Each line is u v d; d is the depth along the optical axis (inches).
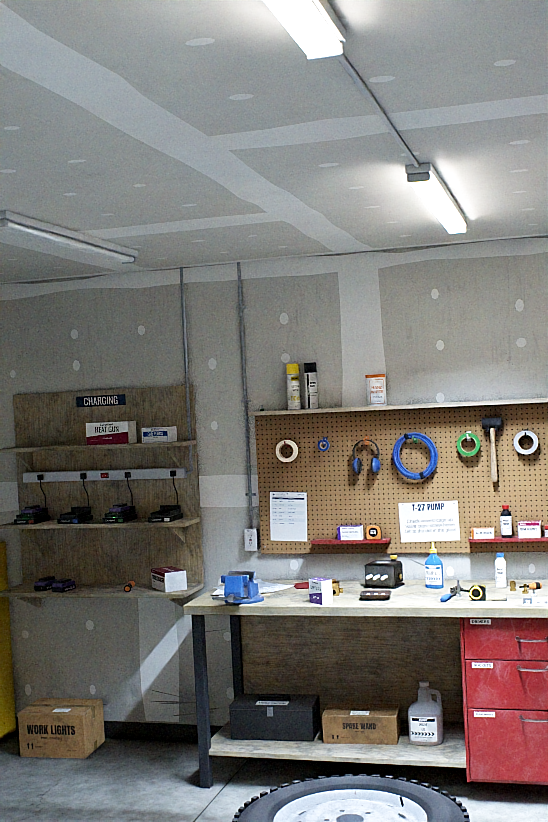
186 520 215.03
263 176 134.74
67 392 227.60
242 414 217.37
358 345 210.14
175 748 218.94
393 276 207.83
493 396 202.98
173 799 190.48
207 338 219.09
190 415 219.76
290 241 191.50
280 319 214.52
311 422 212.32
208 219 164.16
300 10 71.57
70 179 130.72
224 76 92.47
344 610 184.81
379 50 87.50
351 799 119.61
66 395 227.69
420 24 81.74
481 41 86.42
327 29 76.56
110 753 217.69
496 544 202.61
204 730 194.92
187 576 220.88
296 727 197.80
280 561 215.89
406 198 154.81
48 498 229.56
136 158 121.45
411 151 124.81
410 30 82.99
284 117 106.97
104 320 225.57
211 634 220.55
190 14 77.25
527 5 78.68
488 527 201.61
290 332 214.04
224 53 86.34
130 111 101.92
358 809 117.50
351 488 210.35
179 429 220.53
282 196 148.60
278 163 127.74
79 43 82.18
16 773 208.13
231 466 218.34
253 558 217.51
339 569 212.44
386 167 132.97
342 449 210.66
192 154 120.85
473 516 203.71
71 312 227.71
